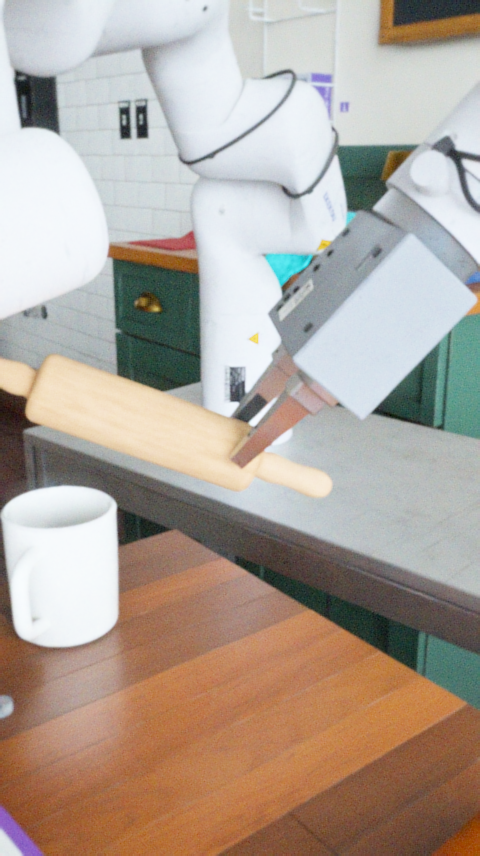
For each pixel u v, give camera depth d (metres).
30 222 0.356
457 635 0.684
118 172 2.730
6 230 0.352
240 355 0.963
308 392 0.460
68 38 0.506
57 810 0.462
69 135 2.938
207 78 0.778
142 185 2.633
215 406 0.993
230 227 0.922
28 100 2.913
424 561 0.713
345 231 0.510
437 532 0.768
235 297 0.944
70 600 0.599
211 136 0.823
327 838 0.443
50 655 0.605
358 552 0.732
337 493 0.856
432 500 0.839
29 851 0.346
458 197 0.438
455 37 1.617
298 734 0.523
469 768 0.494
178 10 0.667
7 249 0.354
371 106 1.854
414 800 0.469
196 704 0.551
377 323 0.437
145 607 0.669
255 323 0.955
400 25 1.740
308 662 0.597
